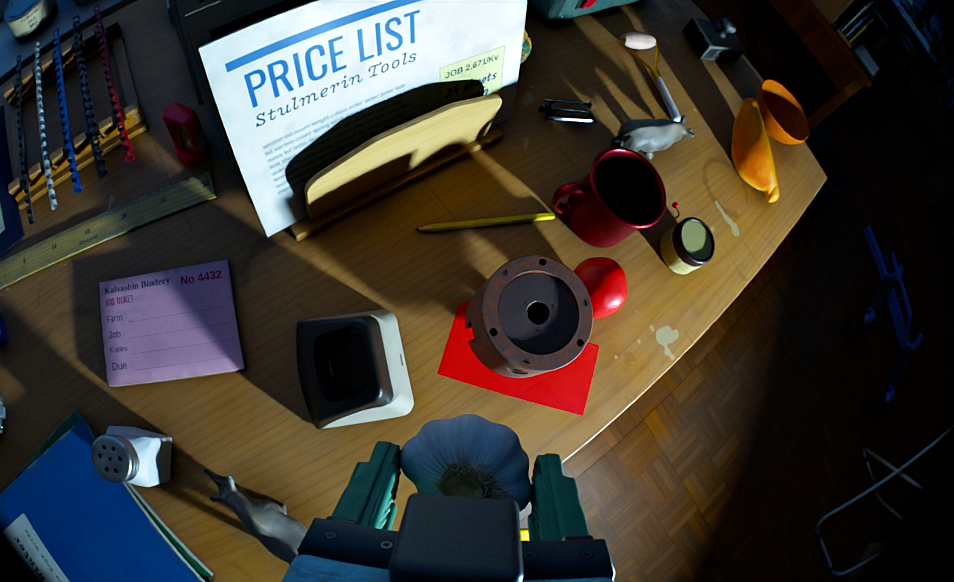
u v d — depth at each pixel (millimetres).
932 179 2057
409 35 389
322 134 409
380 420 424
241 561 342
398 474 215
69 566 268
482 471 194
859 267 1655
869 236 1647
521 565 97
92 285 401
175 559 312
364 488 173
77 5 514
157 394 384
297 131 389
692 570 1058
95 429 352
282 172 409
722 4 2094
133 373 376
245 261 450
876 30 1449
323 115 395
